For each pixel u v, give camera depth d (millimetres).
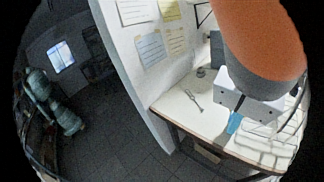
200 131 301
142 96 423
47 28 1468
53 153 855
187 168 768
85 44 2790
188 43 553
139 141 1134
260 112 114
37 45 1437
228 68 98
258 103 107
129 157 980
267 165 126
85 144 1213
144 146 1066
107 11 223
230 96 146
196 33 587
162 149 939
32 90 651
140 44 342
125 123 1427
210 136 276
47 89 895
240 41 50
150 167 852
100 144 1186
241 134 242
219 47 484
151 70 417
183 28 482
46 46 1753
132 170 849
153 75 434
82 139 1304
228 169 629
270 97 63
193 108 387
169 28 415
